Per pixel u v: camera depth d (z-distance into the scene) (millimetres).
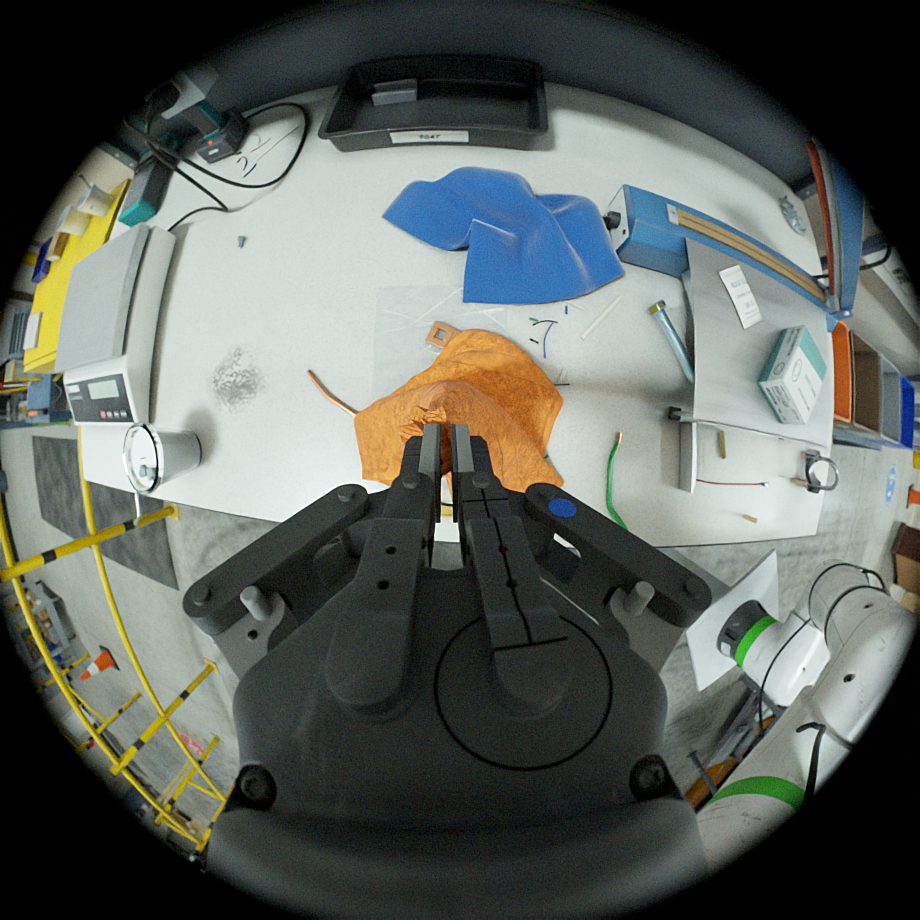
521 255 310
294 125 284
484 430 207
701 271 246
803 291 241
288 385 343
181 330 332
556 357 336
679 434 345
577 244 290
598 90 262
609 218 275
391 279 326
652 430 345
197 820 2345
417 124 249
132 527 1007
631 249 280
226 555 1348
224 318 331
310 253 321
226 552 1346
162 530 1337
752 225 295
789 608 1382
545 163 299
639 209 240
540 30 165
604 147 290
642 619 62
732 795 110
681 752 1571
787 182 264
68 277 320
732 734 1312
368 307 331
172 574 1374
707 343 257
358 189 308
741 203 290
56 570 1476
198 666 1482
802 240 288
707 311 252
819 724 93
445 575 68
